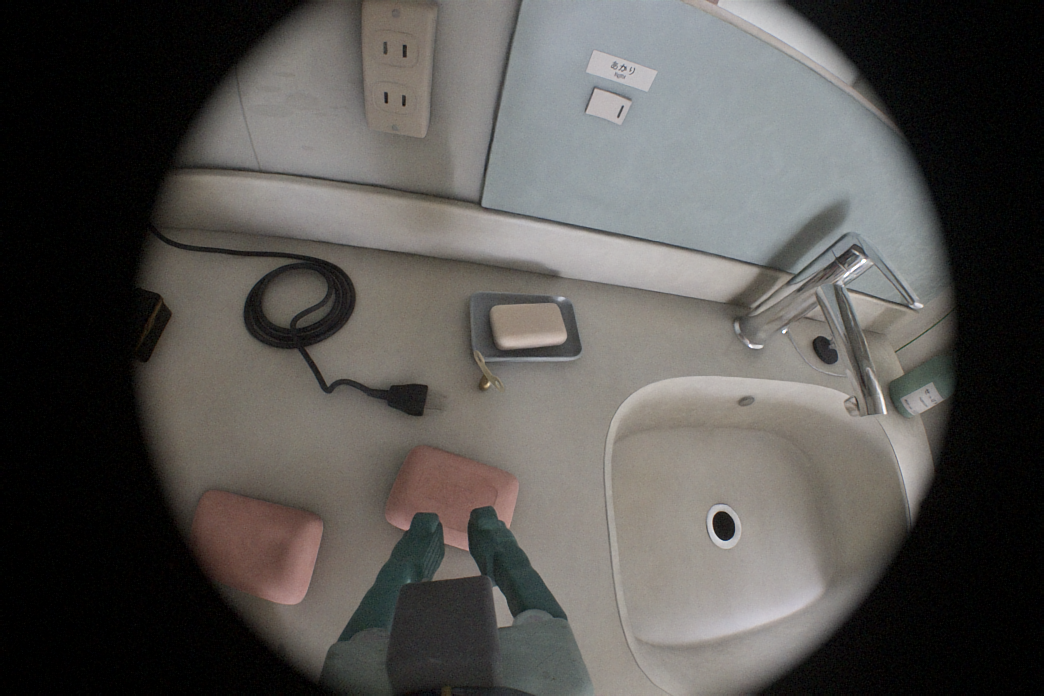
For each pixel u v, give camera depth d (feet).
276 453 0.850
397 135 0.941
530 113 0.875
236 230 1.101
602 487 1.046
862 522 1.506
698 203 1.140
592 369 1.242
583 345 1.283
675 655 1.121
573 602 0.871
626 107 0.846
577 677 0.321
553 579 0.888
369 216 1.107
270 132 0.885
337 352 1.027
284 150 0.939
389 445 0.943
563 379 1.191
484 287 1.290
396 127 0.845
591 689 0.312
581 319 1.340
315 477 0.852
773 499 1.696
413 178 1.065
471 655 0.284
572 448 1.081
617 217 1.184
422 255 1.285
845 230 1.239
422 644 0.292
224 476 0.784
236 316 0.986
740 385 1.441
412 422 0.990
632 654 0.839
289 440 0.875
